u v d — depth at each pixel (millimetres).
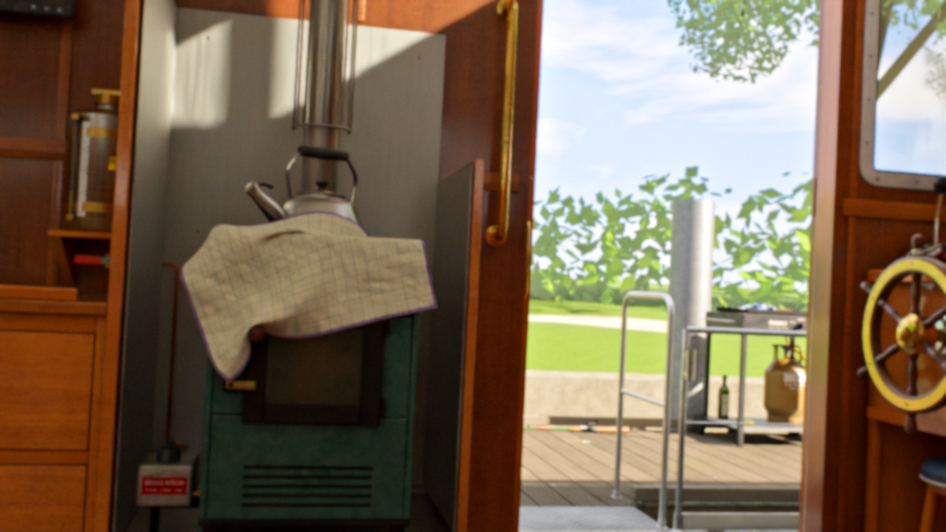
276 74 2093
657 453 5092
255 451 1595
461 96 2187
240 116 2076
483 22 2200
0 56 1993
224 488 1584
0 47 1993
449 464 1825
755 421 5784
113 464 1593
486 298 2191
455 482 1756
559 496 3904
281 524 1601
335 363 1614
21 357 1562
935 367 2143
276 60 2094
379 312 1622
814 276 2439
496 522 2187
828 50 2432
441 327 1999
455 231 1896
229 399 1588
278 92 2093
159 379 2034
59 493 1570
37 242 2001
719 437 5795
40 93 2007
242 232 1588
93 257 1881
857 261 2381
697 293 6079
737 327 5519
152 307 1918
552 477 4295
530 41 2222
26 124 2001
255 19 2086
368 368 1620
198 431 2048
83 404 1580
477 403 2183
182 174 2050
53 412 1570
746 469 4743
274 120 2091
